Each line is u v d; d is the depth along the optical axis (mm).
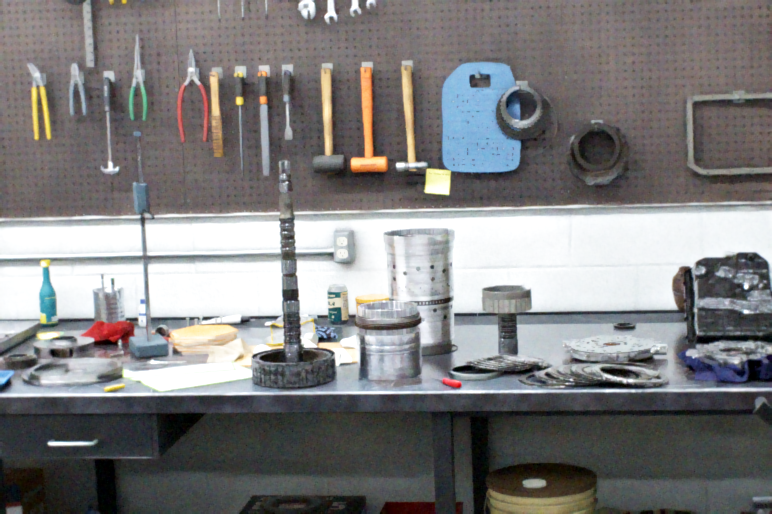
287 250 4690
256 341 5335
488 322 5516
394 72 5554
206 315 5775
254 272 5733
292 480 5815
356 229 5664
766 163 5433
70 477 5923
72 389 4746
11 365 5047
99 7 5658
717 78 5417
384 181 5608
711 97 5406
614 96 5469
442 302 5019
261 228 5707
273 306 5739
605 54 5454
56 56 5701
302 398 4599
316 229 5684
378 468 5767
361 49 5559
